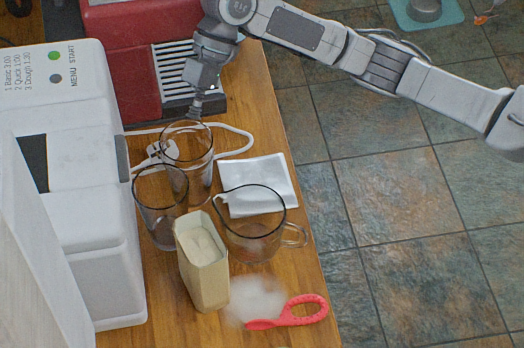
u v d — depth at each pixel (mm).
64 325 562
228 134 1454
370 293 2276
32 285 456
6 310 386
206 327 1235
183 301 1260
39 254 508
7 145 477
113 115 1195
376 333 2205
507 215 2425
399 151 2566
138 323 1217
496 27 2879
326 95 2703
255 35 1218
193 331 1231
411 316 2235
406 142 2586
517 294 2275
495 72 2757
